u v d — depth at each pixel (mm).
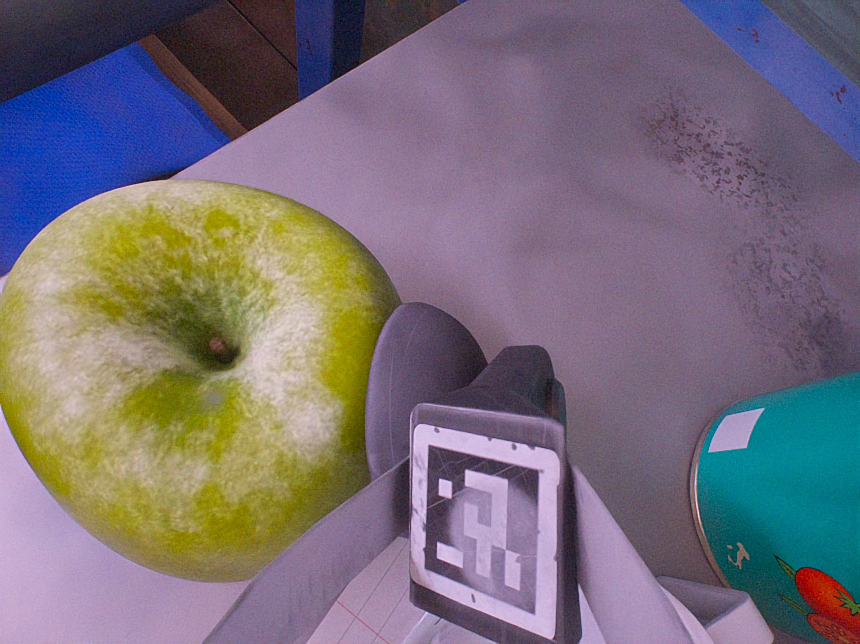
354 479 95
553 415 81
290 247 95
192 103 510
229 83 906
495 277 178
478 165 191
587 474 163
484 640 141
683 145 216
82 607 126
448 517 59
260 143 175
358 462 94
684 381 181
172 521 82
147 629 127
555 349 174
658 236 199
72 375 79
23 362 80
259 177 171
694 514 164
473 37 210
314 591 51
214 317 97
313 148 179
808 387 150
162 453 80
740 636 112
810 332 200
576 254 188
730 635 112
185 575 94
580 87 214
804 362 195
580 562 53
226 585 134
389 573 142
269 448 85
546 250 186
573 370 173
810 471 128
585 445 166
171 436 82
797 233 214
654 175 208
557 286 182
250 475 84
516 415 54
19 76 184
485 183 189
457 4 730
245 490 84
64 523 130
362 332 93
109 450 78
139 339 86
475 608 56
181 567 90
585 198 197
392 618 139
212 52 918
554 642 51
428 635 100
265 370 90
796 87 375
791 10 475
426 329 84
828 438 127
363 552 57
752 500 143
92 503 82
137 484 79
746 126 227
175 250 89
